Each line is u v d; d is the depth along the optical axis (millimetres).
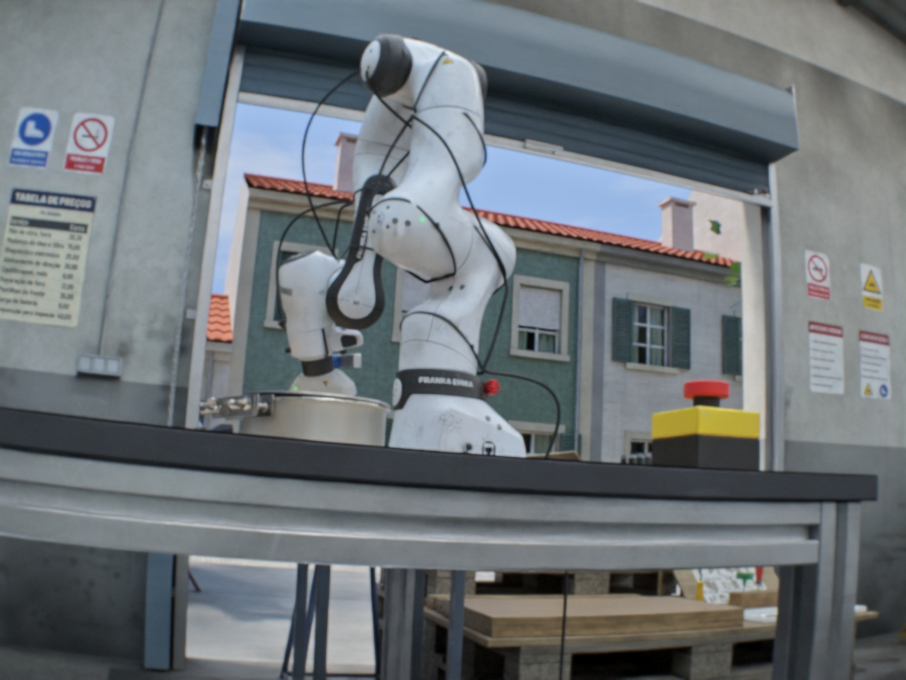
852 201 5010
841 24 5297
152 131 3642
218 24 3508
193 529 438
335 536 465
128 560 3344
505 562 497
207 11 3807
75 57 3560
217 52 3489
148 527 430
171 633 3353
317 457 458
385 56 1278
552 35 4018
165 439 431
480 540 495
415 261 1156
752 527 577
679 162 4457
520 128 4156
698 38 4779
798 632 604
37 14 3517
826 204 4919
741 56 4877
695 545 546
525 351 17210
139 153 3609
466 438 1128
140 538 427
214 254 3558
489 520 499
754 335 4675
